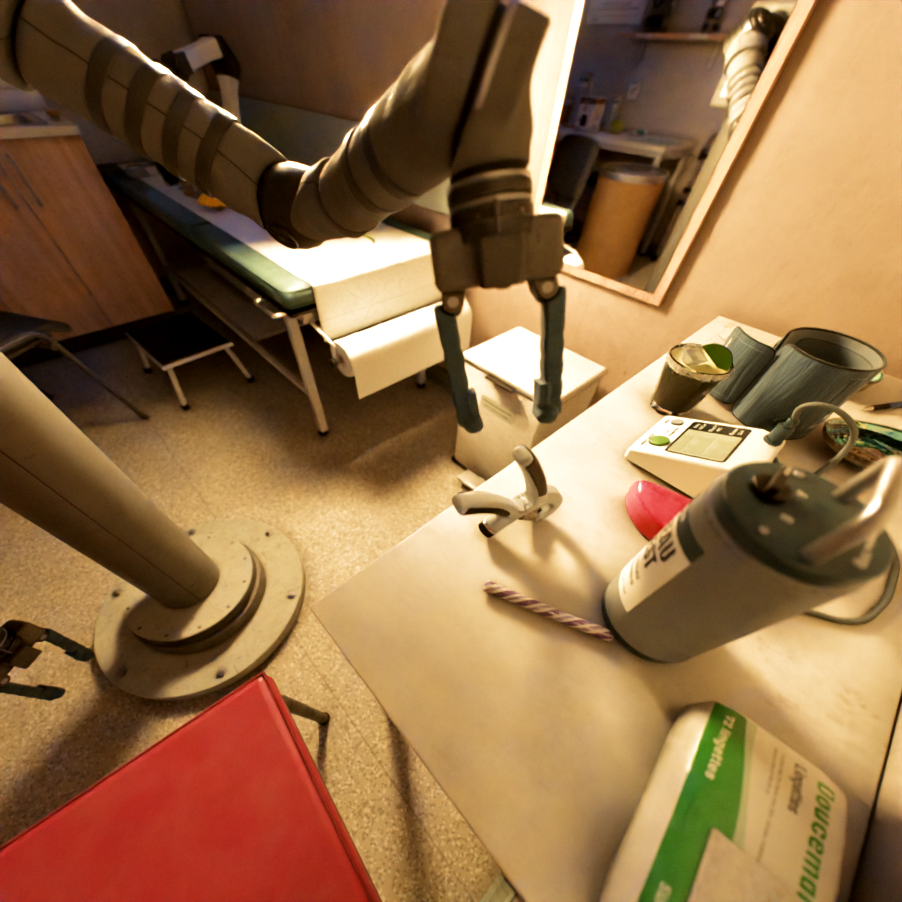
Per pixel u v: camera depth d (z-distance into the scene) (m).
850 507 0.235
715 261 0.852
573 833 0.284
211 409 1.703
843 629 0.393
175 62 1.328
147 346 1.625
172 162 0.434
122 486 0.701
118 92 0.388
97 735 0.905
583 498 0.498
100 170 1.836
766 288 0.813
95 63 0.375
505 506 0.396
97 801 0.481
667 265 0.908
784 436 0.459
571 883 0.267
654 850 0.244
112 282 1.850
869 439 0.576
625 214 0.916
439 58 0.225
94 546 0.705
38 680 0.977
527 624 0.386
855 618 0.396
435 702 0.338
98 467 0.648
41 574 1.165
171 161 0.433
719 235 0.823
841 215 0.686
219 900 0.429
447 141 0.266
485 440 1.293
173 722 0.927
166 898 0.429
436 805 0.842
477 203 0.267
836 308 0.753
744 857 0.236
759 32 0.636
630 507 0.468
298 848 0.459
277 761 0.513
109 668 0.960
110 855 0.450
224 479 1.438
